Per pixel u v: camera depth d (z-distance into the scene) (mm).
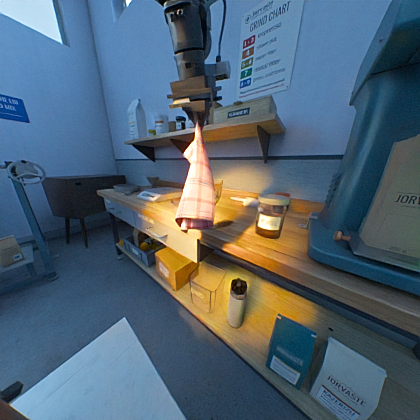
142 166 1667
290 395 470
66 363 214
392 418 431
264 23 667
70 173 1742
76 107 1668
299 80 642
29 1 1359
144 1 1077
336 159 628
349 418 400
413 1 207
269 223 428
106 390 189
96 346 235
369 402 362
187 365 671
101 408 175
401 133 312
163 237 661
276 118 527
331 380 410
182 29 218
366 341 624
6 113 1306
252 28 700
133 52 1292
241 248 401
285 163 754
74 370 207
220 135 808
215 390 598
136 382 197
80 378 199
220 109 661
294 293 855
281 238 456
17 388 108
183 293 833
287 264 333
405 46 246
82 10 1554
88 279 1149
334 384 406
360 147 365
